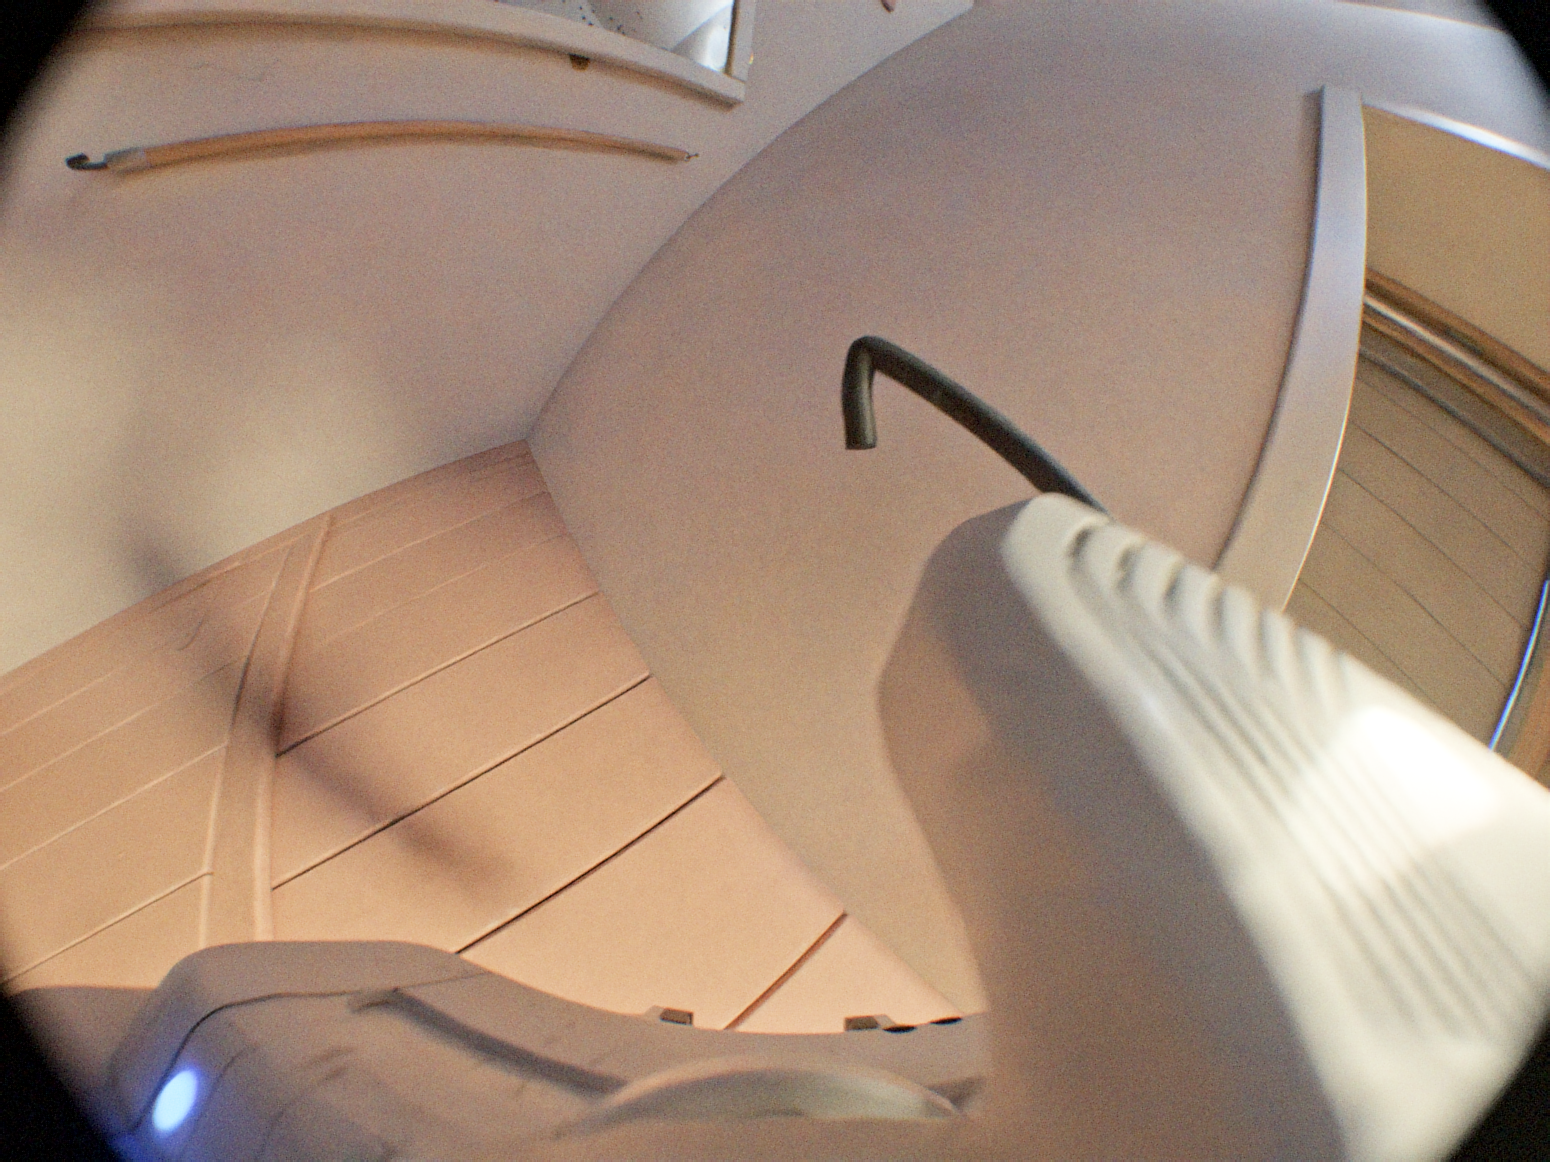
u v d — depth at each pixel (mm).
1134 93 157
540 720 235
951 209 248
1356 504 151
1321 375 85
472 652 263
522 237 363
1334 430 81
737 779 231
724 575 273
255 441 219
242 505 230
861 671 210
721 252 405
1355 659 137
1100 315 174
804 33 324
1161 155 146
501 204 311
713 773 234
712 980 133
